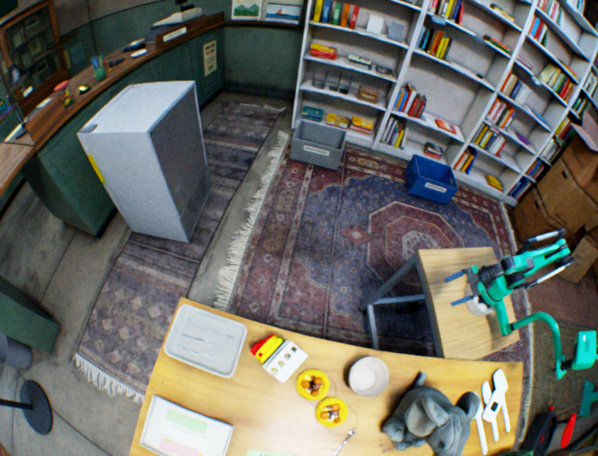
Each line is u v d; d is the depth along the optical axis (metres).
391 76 1.626
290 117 2.419
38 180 0.963
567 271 1.667
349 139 2.259
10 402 0.476
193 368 0.522
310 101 2.268
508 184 2.042
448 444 0.297
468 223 1.926
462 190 2.162
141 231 1.493
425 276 0.804
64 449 0.623
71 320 1.125
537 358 1.257
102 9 1.563
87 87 0.919
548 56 0.897
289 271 1.518
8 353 0.658
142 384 1.039
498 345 0.668
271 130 2.259
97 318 1.177
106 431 0.822
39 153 0.747
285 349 0.497
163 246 1.503
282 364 0.492
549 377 1.144
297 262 1.556
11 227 1.347
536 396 1.067
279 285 1.463
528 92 1.218
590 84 0.698
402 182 2.072
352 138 2.241
